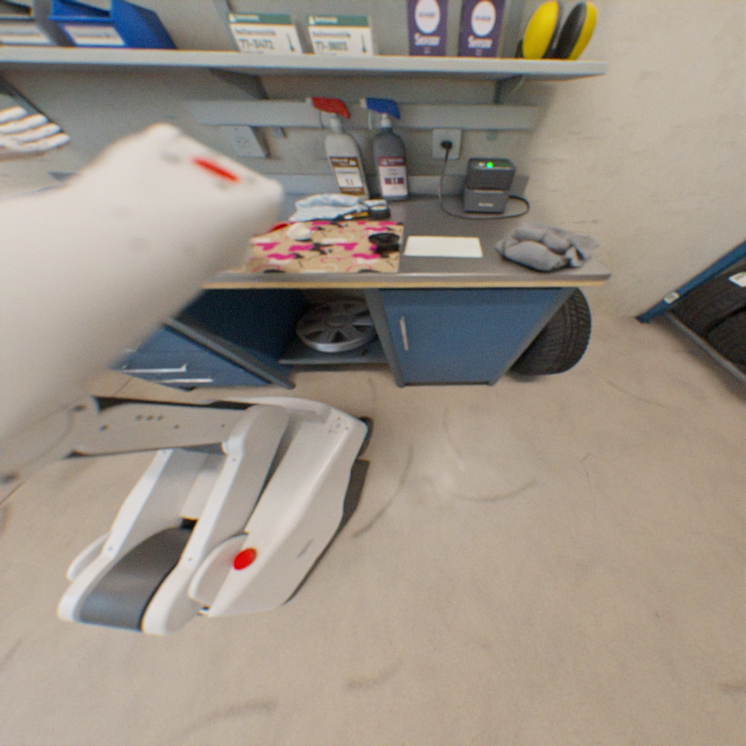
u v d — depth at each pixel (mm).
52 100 627
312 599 679
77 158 742
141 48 461
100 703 558
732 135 733
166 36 508
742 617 666
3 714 547
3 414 68
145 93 619
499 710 559
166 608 399
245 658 606
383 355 1086
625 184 854
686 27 547
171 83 605
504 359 868
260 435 560
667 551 763
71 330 87
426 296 536
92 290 95
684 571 731
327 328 1098
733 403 1151
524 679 589
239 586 472
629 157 779
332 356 1077
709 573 728
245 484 533
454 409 1109
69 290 89
